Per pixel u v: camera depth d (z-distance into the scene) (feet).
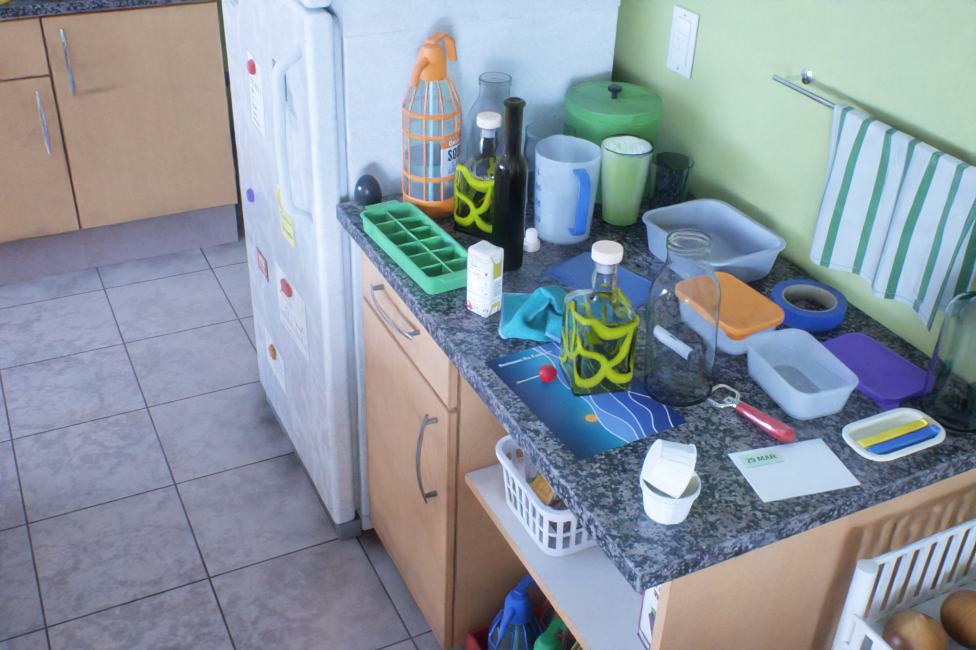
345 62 5.847
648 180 6.303
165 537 7.742
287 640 6.978
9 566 7.450
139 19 9.798
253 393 9.268
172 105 10.335
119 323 10.144
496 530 6.170
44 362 9.558
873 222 4.907
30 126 9.838
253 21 6.619
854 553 4.437
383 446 6.782
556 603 5.049
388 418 6.549
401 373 6.121
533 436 4.369
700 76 6.099
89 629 7.000
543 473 4.287
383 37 5.866
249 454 8.568
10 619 7.049
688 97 6.244
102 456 8.486
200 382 9.379
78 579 7.369
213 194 10.990
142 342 9.883
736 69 5.800
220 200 11.059
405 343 5.939
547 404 4.555
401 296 5.421
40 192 10.182
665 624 4.055
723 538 3.897
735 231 5.798
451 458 5.719
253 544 7.712
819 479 4.191
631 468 4.217
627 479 4.160
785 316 5.160
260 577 7.441
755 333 5.099
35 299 10.461
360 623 7.120
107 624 7.041
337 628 7.077
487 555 6.246
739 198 6.014
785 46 5.416
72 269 10.933
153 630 7.011
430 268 5.364
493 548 6.238
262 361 8.710
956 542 4.354
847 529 4.313
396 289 5.469
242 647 6.917
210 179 10.893
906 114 4.802
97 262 11.016
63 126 9.971
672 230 5.853
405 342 5.935
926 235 4.631
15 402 9.045
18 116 9.747
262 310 8.268
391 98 6.074
